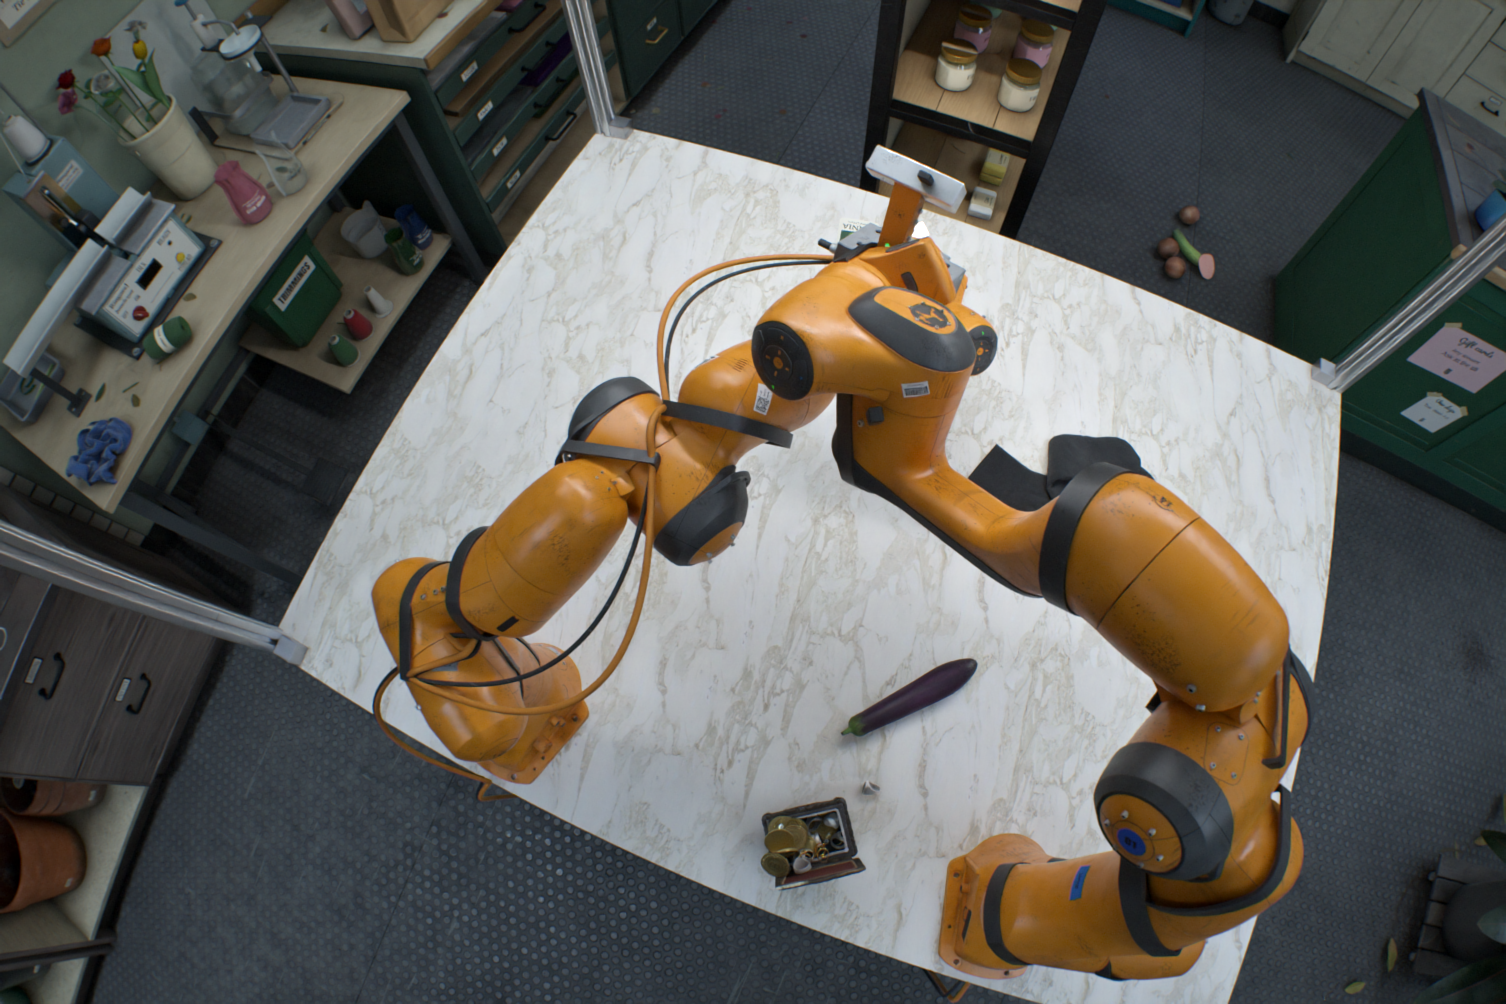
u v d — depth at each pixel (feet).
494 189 6.508
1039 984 2.977
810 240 4.541
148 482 5.925
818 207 4.646
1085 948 1.889
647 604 3.704
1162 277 7.426
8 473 4.299
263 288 5.463
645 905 5.270
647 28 7.559
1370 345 3.701
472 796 5.572
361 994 4.895
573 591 2.304
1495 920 3.643
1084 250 7.545
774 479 3.947
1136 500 1.483
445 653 2.363
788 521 3.860
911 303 1.907
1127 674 3.530
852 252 2.142
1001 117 4.489
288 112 4.958
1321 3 8.003
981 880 2.928
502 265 4.517
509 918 5.206
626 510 2.287
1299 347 6.469
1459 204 4.138
